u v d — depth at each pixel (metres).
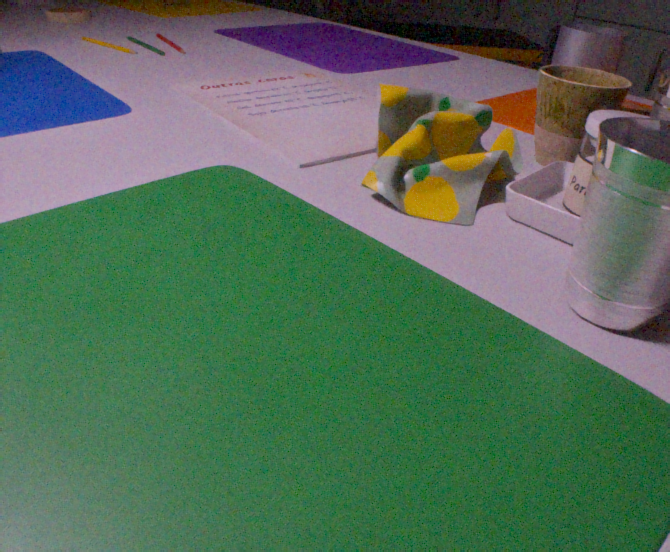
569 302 0.310
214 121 0.559
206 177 0.436
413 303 0.307
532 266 0.351
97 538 0.181
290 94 0.644
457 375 0.260
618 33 0.587
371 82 0.731
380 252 0.352
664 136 0.288
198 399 0.238
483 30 2.136
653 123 0.287
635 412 0.244
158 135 0.517
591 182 0.276
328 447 0.220
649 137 0.291
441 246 0.366
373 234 0.375
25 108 0.566
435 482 0.208
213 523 0.189
